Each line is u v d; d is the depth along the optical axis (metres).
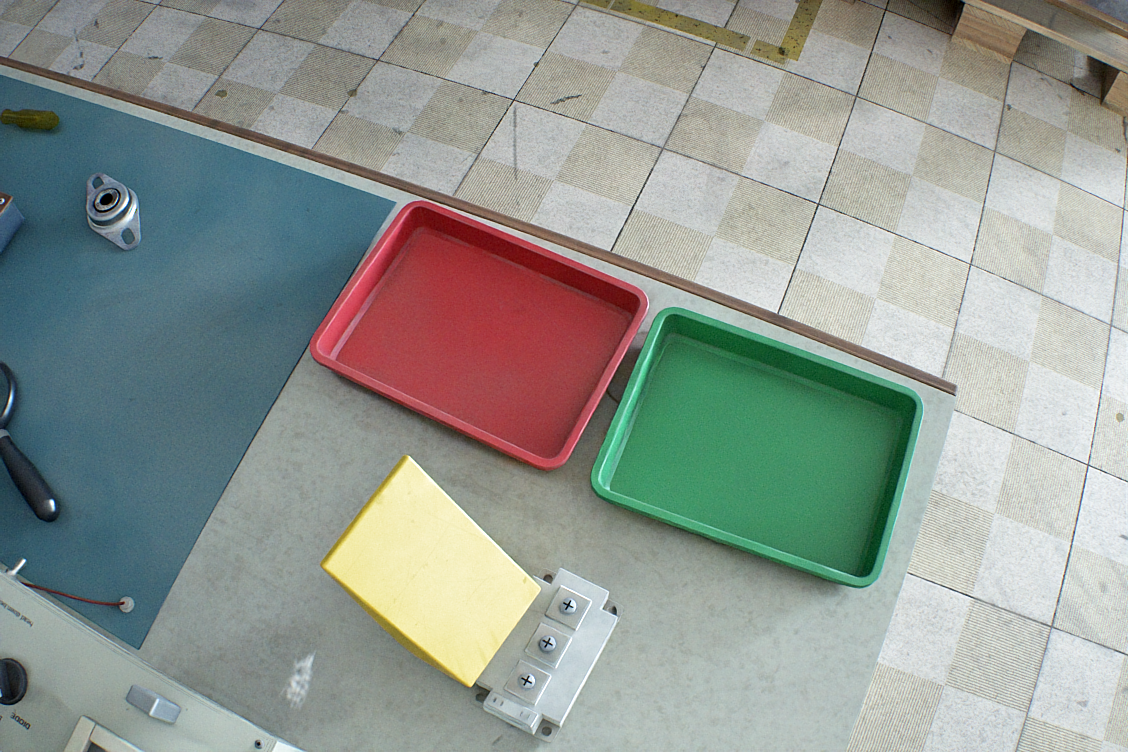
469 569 0.593
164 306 0.765
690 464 0.711
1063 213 1.803
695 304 0.771
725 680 0.646
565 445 0.687
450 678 0.645
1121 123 1.922
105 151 0.839
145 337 0.753
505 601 0.615
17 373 0.738
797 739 0.627
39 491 0.670
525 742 0.627
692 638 0.658
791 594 0.672
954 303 1.706
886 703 1.402
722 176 1.817
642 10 2.012
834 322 1.685
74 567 0.668
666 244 1.749
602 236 1.755
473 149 1.839
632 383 0.707
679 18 2.002
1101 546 1.505
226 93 1.912
